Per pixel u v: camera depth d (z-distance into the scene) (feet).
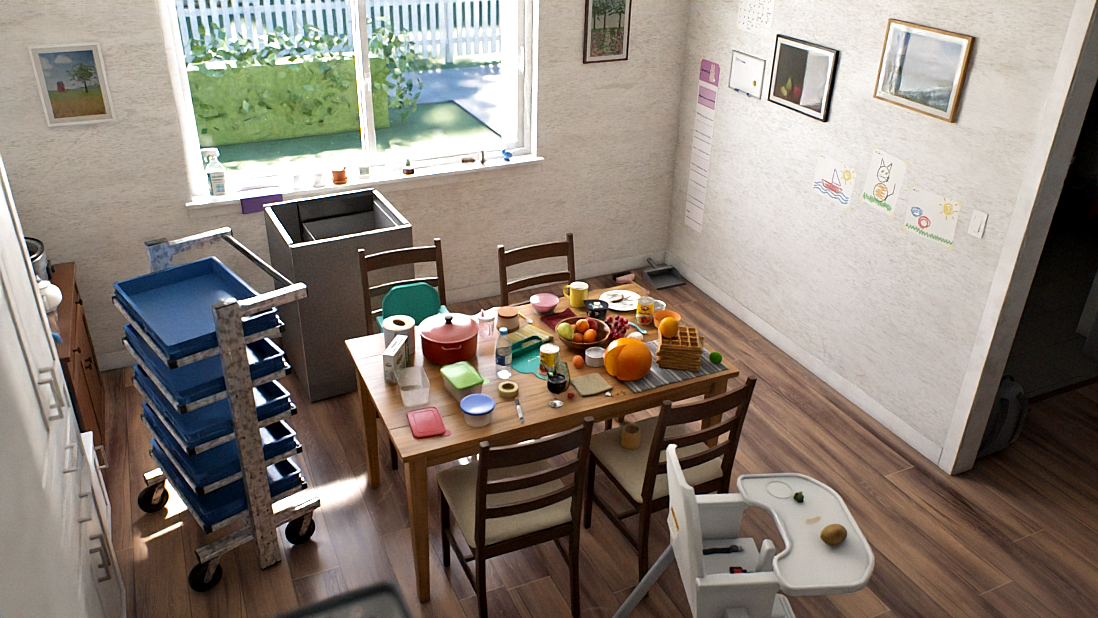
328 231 15.363
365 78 15.452
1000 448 13.731
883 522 12.272
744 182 16.680
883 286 13.848
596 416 10.721
